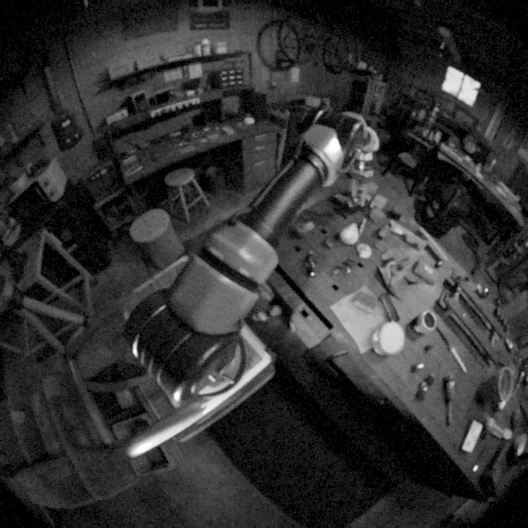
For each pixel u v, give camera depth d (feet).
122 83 3.499
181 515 1.785
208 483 2.507
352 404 3.351
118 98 3.779
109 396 3.226
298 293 2.278
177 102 4.441
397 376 1.569
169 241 5.161
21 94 1.421
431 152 6.127
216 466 2.800
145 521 1.369
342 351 2.602
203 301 0.709
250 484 2.554
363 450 2.884
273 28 4.262
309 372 4.099
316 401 3.708
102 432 0.936
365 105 7.946
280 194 0.867
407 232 2.484
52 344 1.094
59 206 3.395
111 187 4.975
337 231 2.630
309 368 4.152
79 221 4.078
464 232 6.777
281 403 3.705
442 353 1.626
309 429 3.332
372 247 2.487
